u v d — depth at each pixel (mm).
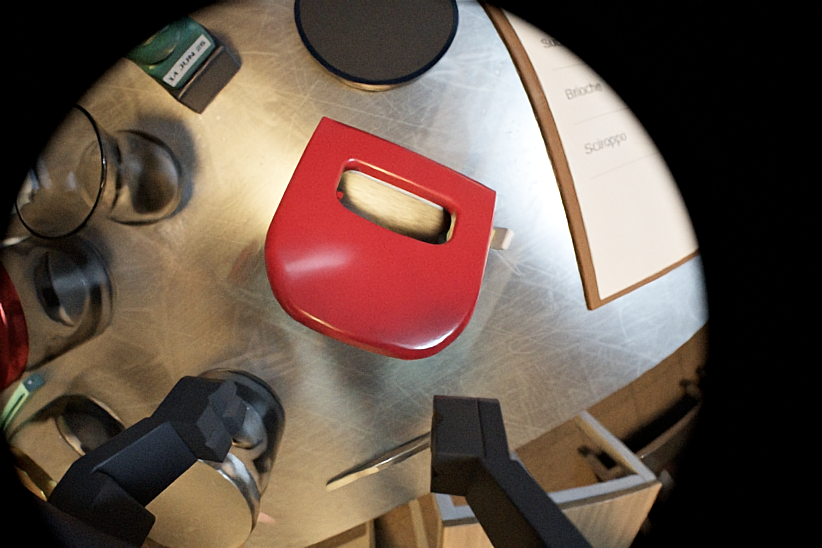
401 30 160
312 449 273
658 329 231
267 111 184
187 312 231
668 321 229
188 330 235
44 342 241
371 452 273
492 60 171
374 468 269
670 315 227
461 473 64
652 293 221
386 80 171
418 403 256
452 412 68
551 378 247
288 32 168
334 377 248
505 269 217
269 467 280
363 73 170
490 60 171
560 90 171
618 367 243
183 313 231
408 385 250
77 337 238
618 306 225
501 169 195
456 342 237
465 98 180
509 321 231
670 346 236
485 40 167
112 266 218
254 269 219
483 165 194
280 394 254
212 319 232
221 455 83
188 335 237
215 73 160
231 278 222
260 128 188
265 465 280
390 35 162
